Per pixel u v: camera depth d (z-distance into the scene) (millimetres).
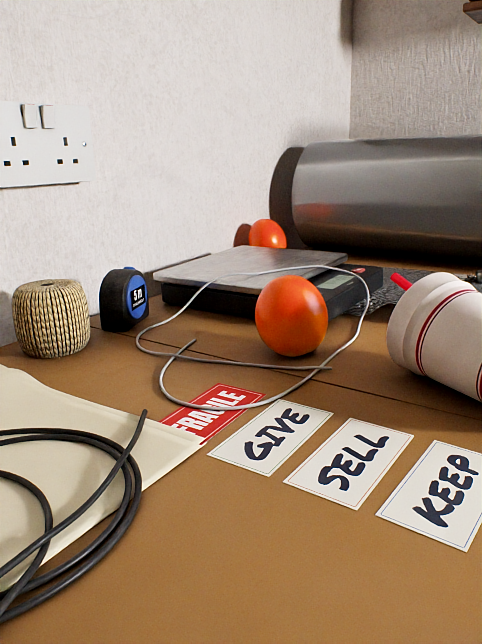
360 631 228
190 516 303
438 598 244
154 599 247
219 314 680
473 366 396
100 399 452
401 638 224
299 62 1065
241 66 912
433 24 1136
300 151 1122
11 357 552
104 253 726
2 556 275
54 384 484
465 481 328
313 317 502
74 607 244
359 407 426
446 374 421
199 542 283
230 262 760
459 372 407
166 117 784
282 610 240
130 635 229
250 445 374
